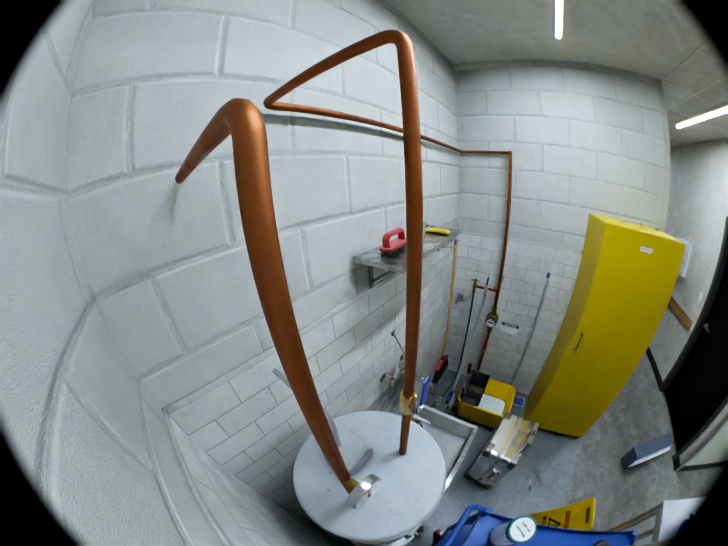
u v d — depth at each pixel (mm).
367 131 744
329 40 503
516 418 1077
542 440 1226
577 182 1082
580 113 885
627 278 742
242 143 103
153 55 182
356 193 767
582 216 1128
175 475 175
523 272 1528
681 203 986
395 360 1254
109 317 243
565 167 1105
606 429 999
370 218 853
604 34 331
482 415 1459
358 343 925
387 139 843
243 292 508
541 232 1363
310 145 577
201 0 180
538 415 1290
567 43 584
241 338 515
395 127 803
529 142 1207
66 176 127
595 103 777
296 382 165
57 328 79
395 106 840
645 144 623
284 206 560
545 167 1199
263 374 572
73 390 69
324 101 570
